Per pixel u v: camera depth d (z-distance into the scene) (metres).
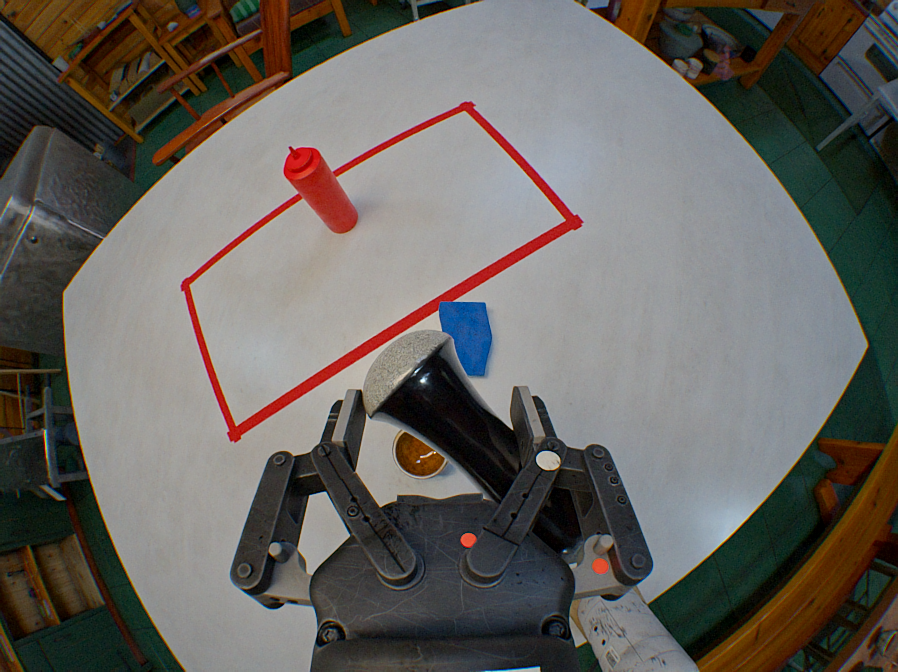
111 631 0.911
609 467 0.114
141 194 1.211
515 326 0.466
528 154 0.517
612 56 0.556
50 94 0.993
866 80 0.853
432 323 0.479
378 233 0.514
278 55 0.780
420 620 0.072
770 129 1.246
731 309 0.434
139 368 0.524
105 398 0.524
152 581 0.436
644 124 0.512
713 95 1.319
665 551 0.378
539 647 0.051
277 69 0.865
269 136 0.591
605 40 0.570
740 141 0.489
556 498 0.142
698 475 0.395
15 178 0.455
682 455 0.405
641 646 0.220
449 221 0.506
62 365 1.440
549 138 0.521
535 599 0.076
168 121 1.724
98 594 1.012
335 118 0.578
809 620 0.437
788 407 0.389
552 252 0.481
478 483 0.152
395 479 0.443
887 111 0.815
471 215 0.504
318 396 0.475
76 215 0.716
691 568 0.364
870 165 1.112
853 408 0.915
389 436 0.455
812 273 0.422
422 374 0.145
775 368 0.405
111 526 0.467
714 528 0.373
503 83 0.557
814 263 0.424
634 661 0.206
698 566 0.926
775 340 0.414
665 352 0.436
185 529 0.453
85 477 1.021
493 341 0.465
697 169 0.485
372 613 0.073
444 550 0.091
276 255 0.528
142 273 0.568
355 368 0.478
